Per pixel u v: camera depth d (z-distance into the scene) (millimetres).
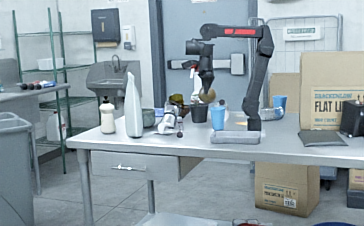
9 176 2356
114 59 4684
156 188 3794
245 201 3431
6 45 4132
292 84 3922
